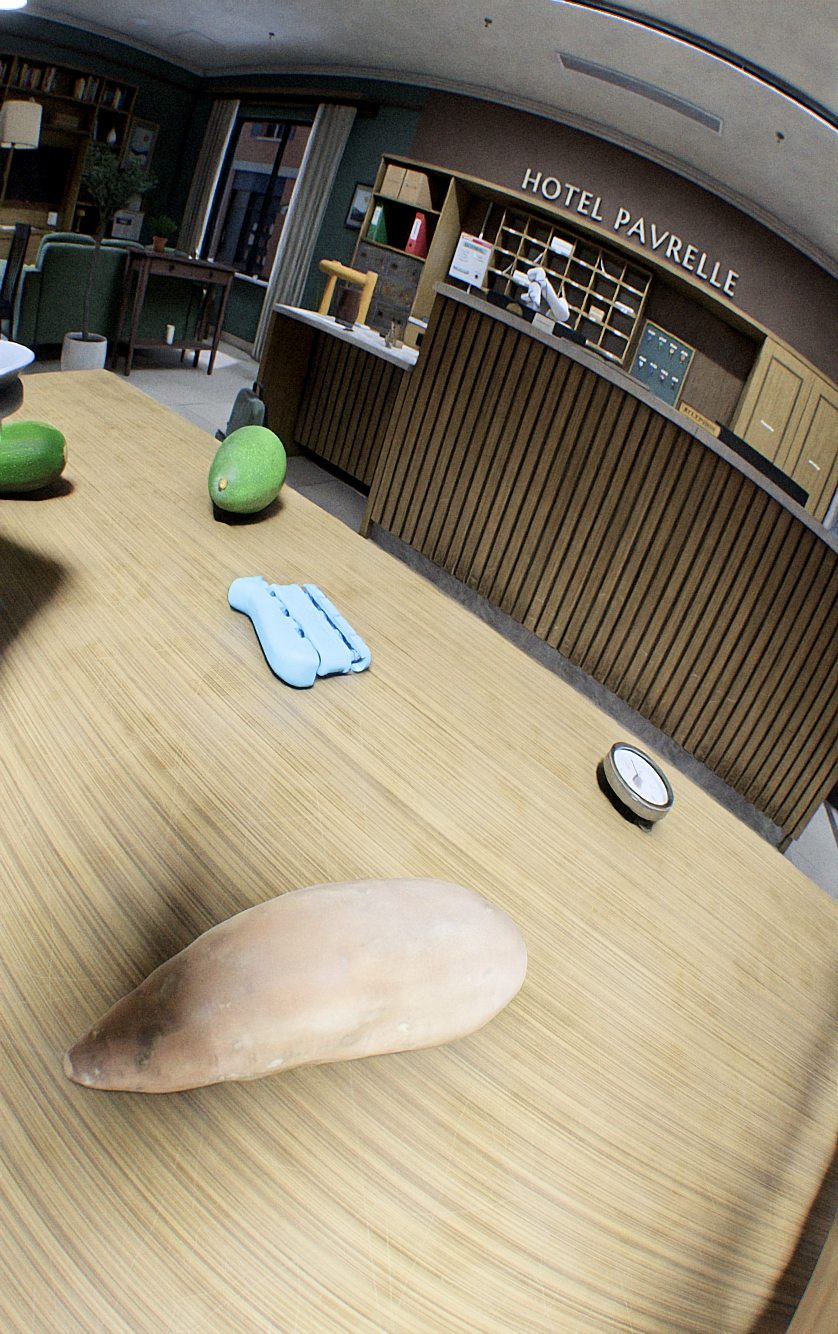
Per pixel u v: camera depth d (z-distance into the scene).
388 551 2.689
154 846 0.219
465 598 2.549
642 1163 0.177
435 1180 0.157
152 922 0.193
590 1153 0.178
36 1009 0.144
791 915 0.352
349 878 0.251
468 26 2.624
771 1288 0.124
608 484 2.049
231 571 0.414
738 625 1.896
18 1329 0.064
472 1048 0.205
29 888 0.175
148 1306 0.092
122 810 0.224
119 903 0.192
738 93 1.807
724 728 2.019
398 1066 0.189
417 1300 0.121
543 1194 0.161
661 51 1.902
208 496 0.500
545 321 2.039
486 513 2.329
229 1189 0.132
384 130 4.125
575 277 3.776
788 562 1.739
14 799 0.199
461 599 2.561
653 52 1.956
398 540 2.645
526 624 2.368
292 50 3.847
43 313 2.815
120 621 0.318
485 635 0.501
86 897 0.186
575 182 3.536
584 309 3.670
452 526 2.424
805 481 2.970
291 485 2.881
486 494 2.306
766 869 0.390
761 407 3.014
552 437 2.100
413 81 3.818
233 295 5.447
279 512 0.531
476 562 2.411
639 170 3.250
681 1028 0.242
